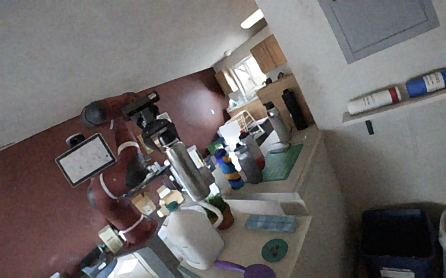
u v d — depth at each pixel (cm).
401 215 78.2
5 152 225.9
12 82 129.3
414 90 54.6
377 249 92.7
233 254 61.9
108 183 72.1
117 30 162.5
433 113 58.4
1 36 86.3
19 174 233.6
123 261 243.1
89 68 195.6
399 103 59.6
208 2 202.1
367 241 84.9
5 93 133.9
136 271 207.2
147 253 86.1
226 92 571.7
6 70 113.2
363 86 72.4
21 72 127.4
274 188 69.5
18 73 125.8
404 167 74.2
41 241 231.1
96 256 273.7
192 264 63.5
